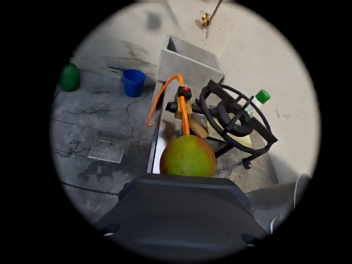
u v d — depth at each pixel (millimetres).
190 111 374
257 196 325
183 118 334
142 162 1155
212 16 1061
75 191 800
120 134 1225
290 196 227
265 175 495
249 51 914
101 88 1450
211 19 1099
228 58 1218
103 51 1329
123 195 98
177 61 1000
